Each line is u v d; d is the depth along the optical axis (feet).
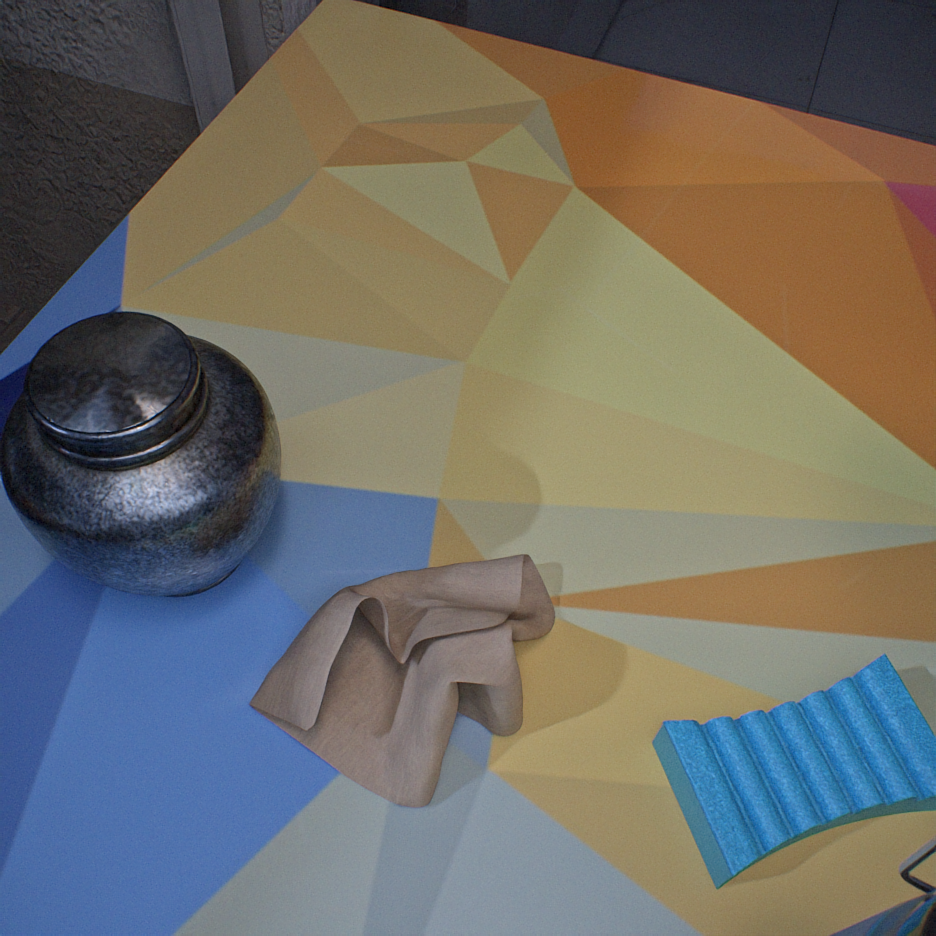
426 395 2.264
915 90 7.899
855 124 7.616
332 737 1.765
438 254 2.537
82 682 1.843
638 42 8.195
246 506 1.665
